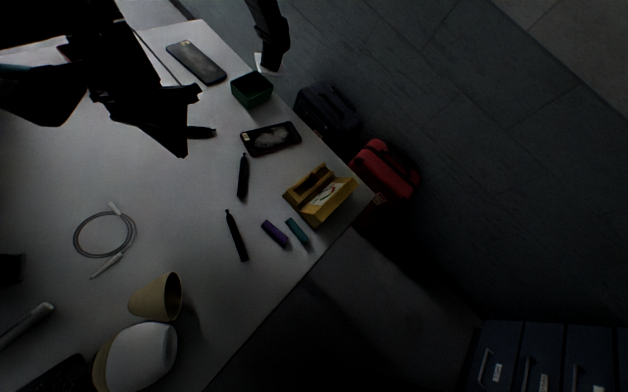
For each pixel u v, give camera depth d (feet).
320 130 3.850
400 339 4.320
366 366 3.932
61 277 1.164
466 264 4.529
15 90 0.646
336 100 3.927
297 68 4.476
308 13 3.677
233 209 1.597
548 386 3.135
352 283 4.458
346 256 4.651
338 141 3.761
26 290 1.105
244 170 1.697
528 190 3.079
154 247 1.350
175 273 1.252
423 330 4.547
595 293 3.272
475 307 5.032
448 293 5.104
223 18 5.031
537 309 4.056
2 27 0.538
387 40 3.152
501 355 3.899
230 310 1.347
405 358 4.206
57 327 1.088
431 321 4.685
